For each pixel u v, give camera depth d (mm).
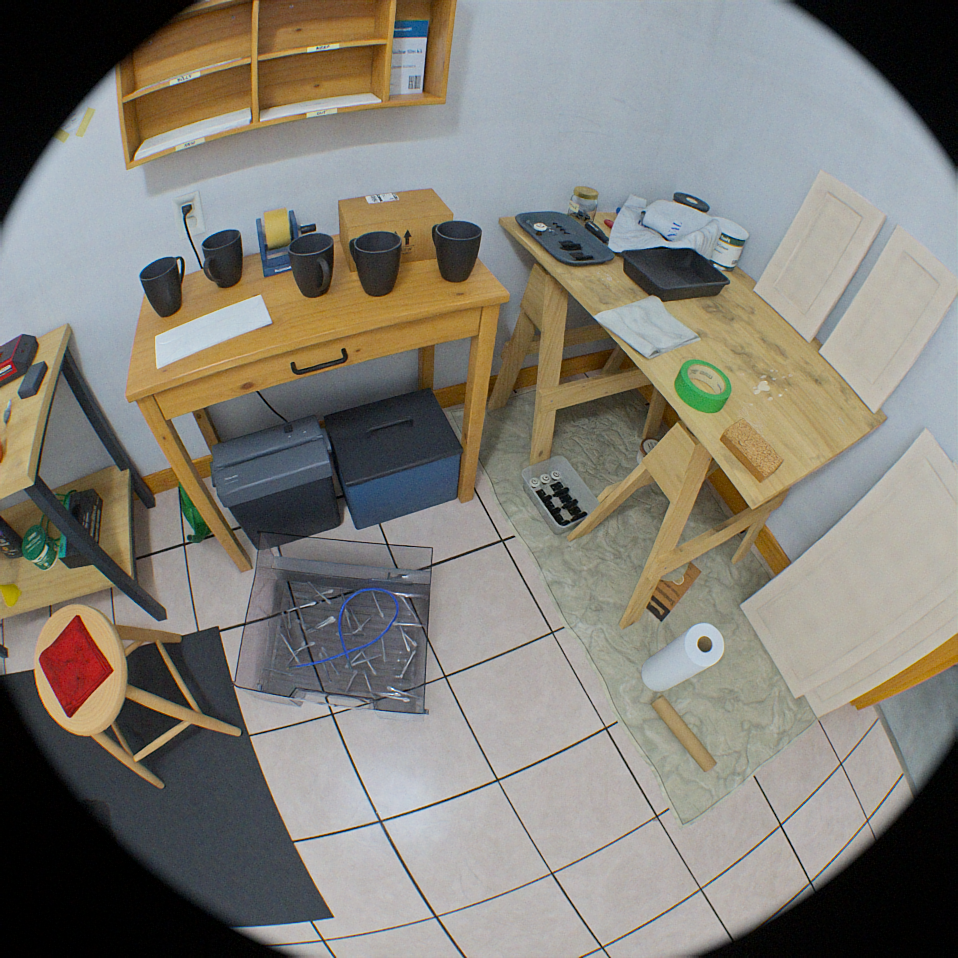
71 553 935
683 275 1153
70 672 609
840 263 921
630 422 1838
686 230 1219
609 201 1363
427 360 1499
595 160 1220
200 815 817
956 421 758
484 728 1123
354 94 797
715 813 973
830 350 1010
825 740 1093
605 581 1423
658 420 1756
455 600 1342
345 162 953
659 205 1238
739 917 721
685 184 1361
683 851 902
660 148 1252
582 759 1086
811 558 1163
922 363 823
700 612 1379
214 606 1216
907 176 660
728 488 1619
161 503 1387
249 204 918
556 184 1245
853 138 748
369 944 671
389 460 1297
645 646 1301
